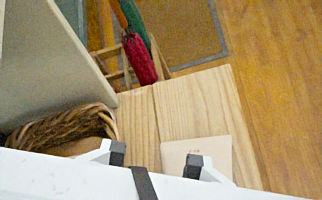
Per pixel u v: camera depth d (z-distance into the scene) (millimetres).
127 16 1435
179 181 242
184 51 2109
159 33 2204
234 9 2167
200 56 2070
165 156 831
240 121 852
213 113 876
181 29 2179
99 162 272
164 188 234
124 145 289
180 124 883
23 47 771
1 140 951
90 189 223
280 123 1816
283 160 1738
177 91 923
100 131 924
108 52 1625
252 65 1986
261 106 1876
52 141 917
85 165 241
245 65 1995
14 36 748
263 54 1999
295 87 1878
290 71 1921
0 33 535
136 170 243
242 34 2082
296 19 2044
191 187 239
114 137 820
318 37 1967
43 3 700
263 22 2084
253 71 1969
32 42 764
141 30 1500
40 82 850
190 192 234
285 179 1700
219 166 787
